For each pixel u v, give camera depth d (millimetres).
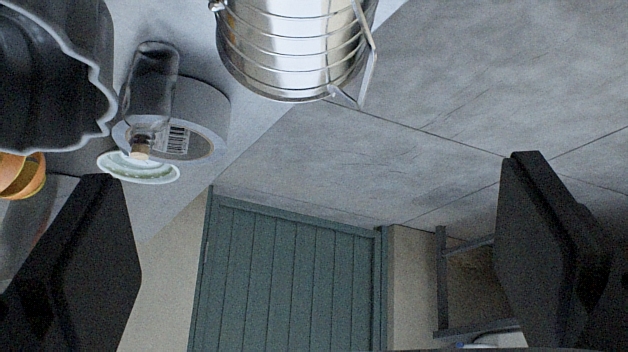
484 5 1771
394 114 2378
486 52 1976
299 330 3170
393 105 2316
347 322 3312
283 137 2617
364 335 3334
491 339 2966
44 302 108
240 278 3113
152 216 975
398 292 3405
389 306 3399
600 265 104
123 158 751
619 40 1885
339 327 3280
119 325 135
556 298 110
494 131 2456
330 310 3288
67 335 113
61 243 114
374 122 2446
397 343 3297
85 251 119
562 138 2477
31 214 796
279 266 3234
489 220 3398
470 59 2016
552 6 1760
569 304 109
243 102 625
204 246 3040
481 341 3042
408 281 3460
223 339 2968
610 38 1879
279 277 3214
